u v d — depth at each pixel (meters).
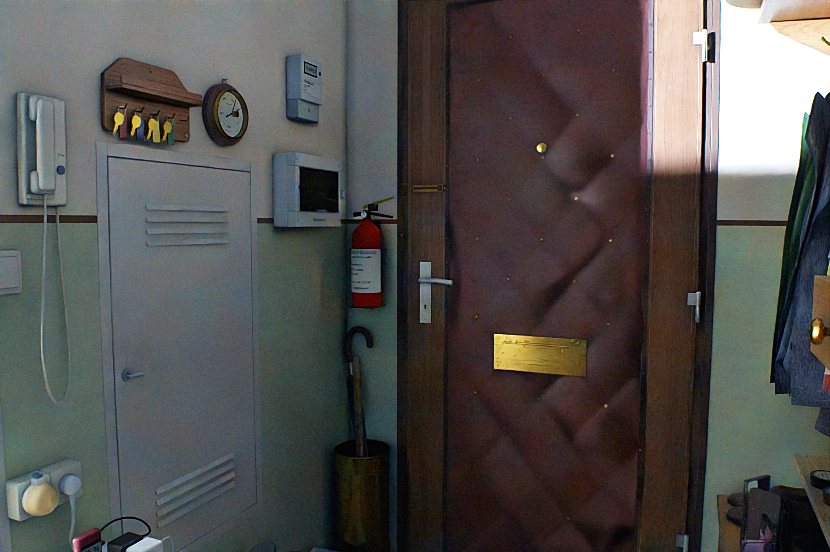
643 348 1.973
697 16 1.852
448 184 2.182
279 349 2.001
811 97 1.769
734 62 1.840
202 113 1.649
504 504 2.176
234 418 1.804
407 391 2.314
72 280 1.310
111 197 1.392
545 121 2.030
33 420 1.234
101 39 1.351
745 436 1.895
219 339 1.738
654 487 1.988
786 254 1.656
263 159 1.896
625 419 1.998
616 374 1.998
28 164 1.188
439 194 2.200
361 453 2.171
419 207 2.232
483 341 2.160
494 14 2.076
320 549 2.185
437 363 2.244
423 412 2.277
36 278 1.234
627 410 1.993
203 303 1.675
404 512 2.351
